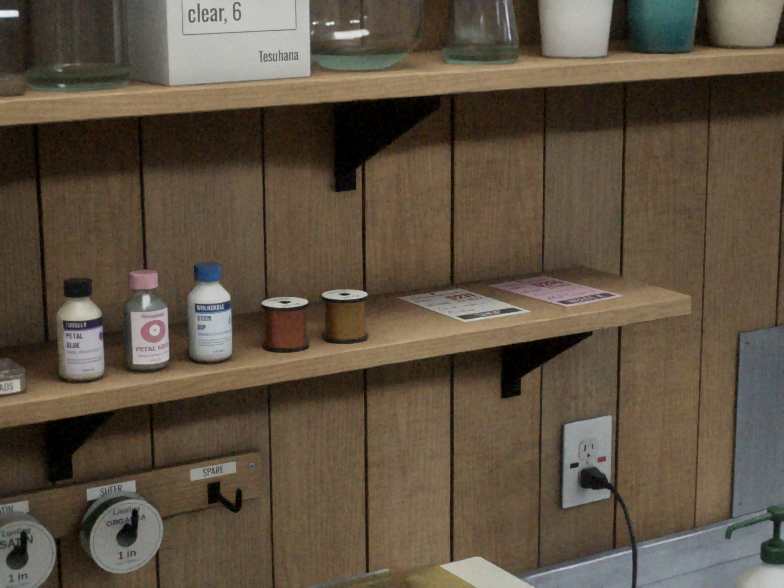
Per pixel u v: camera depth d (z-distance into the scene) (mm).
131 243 1901
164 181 1908
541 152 2182
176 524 1999
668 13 1967
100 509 1893
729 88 2337
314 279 2040
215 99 1635
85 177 1857
